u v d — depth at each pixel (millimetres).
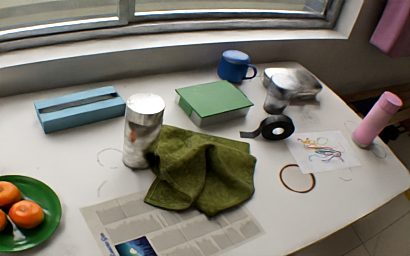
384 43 934
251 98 881
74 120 769
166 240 566
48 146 742
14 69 836
